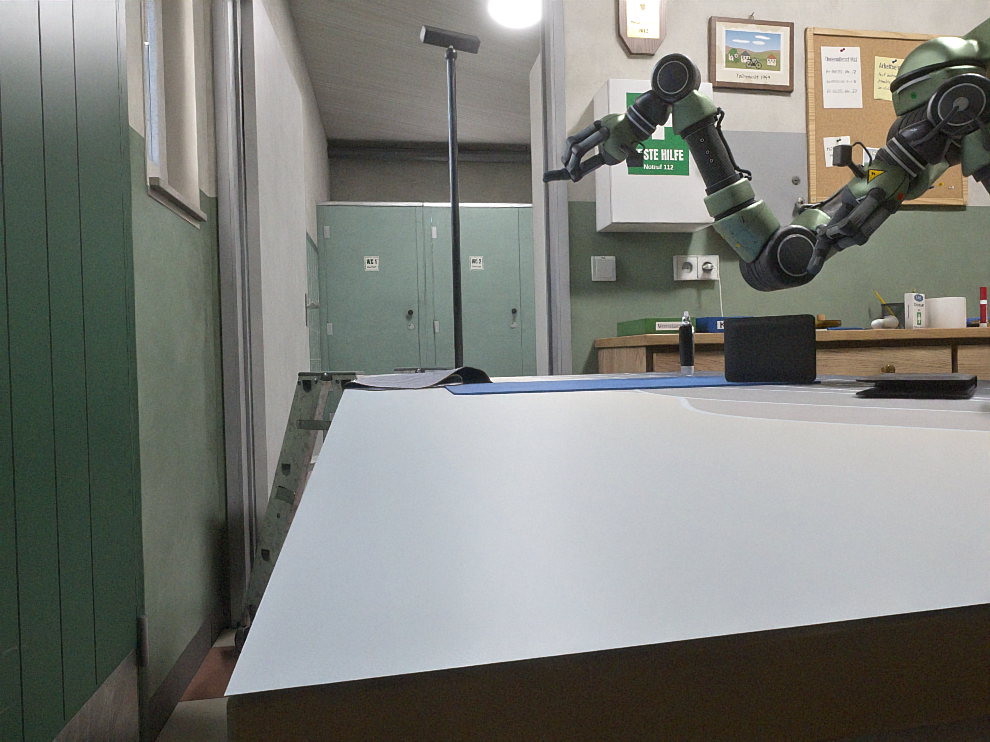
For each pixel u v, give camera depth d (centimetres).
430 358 532.4
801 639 11.4
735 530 17.6
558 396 74.9
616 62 220.0
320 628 11.8
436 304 532.7
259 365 216.7
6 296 90.8
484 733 10.3
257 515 217.2
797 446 32.3
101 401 119.9
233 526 201.8
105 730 117.4
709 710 11.1
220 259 200.4
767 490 22.4
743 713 11.2
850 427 39.3
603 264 218.2
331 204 518.2
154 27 175.7
